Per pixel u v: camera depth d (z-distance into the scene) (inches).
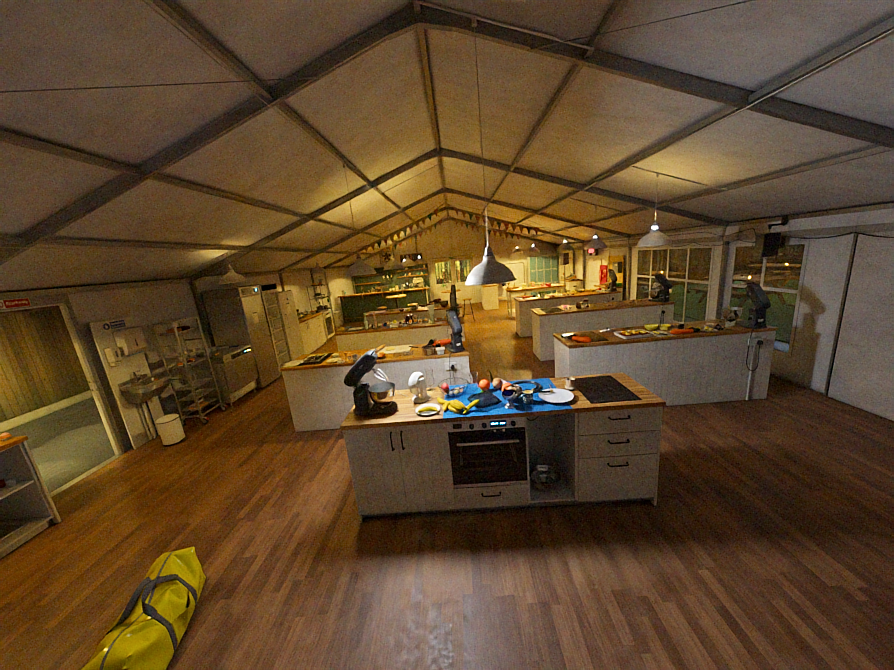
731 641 67.89
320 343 362.47
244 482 137.10
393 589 85.81
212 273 242.06
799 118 90.28
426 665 69.02
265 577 92.91
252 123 103.46
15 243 102.87
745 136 110.29
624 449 99.65
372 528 106.40
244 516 117.53
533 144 161.51
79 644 80.09
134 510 126.62
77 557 106.71
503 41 88.56
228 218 162.05
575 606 77.42
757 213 179.05
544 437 125.12
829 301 155.55
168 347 205.50
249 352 234.75
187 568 86.92
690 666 64.62
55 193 93.95
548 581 83.85
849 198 135.76
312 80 92.11
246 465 149.39
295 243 266.23
